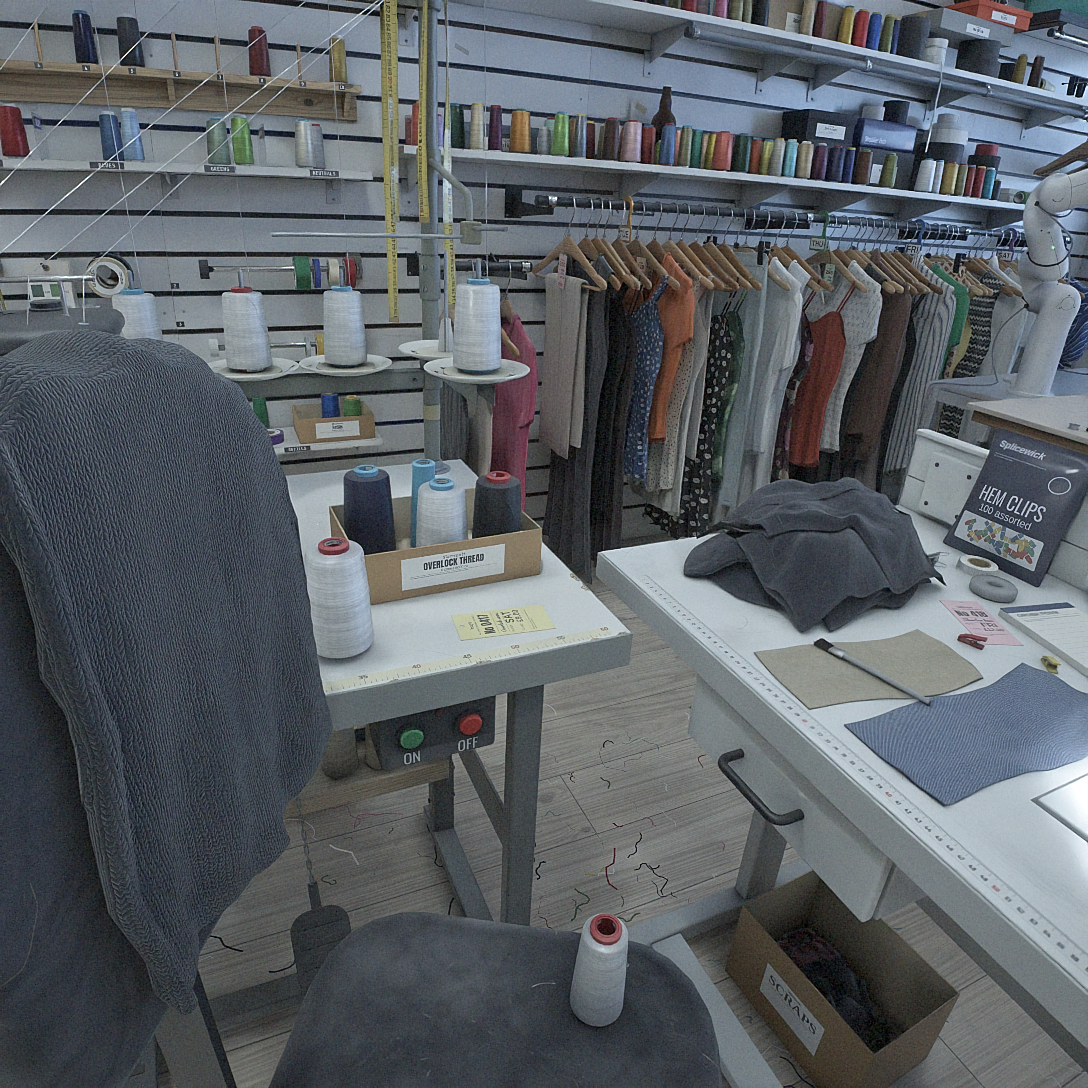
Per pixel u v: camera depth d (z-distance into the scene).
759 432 2.318
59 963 0.319
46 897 0.309
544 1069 0.595
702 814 1.546
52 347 0.325
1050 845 0.529
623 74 2.109
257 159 1.829
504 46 1.951
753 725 0.704
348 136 1.904
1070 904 0.481
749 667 0.732
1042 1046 1.104
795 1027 1.071
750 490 2.529
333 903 1.304
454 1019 0.631
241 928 1.246
